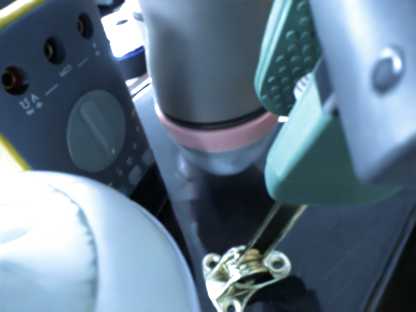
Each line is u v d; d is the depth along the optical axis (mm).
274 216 124
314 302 149
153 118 280
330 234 170
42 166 114
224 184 211
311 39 85
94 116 125
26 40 96
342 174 73
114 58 135
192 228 193
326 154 65
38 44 100
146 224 51
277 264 166
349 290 150
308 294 152
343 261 159
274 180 84
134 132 157
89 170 133
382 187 83
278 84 101
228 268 151
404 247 160
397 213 170
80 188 51
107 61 130
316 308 147
